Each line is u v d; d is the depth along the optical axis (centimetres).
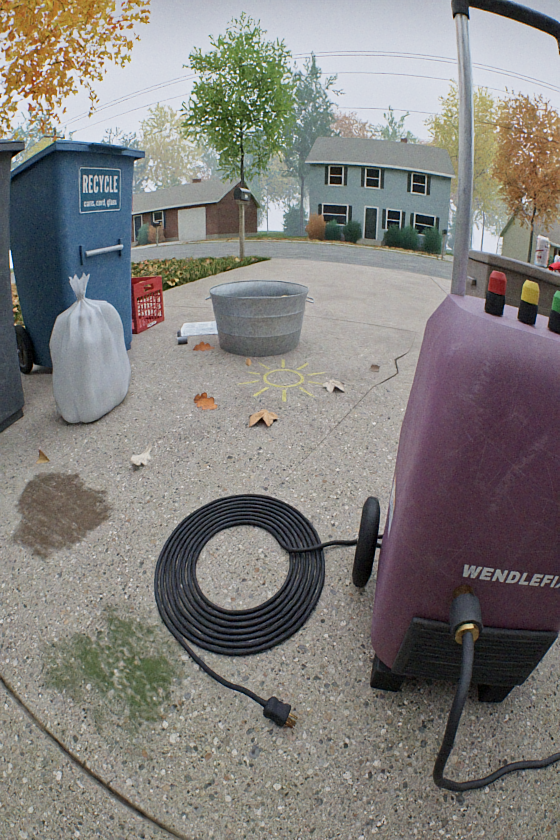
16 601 51.4
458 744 35.8
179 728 39.7
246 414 118.9
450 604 32.7
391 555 38.1
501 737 34.6
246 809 31.1
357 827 28.6
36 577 57.4
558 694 36.7
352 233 2229.7
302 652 51.5
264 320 158.2
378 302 303.8
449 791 30.3
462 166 34.1
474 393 26.5
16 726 32.3
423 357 39.3
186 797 31.5
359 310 267.6
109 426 110.5
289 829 29.0
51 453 95.4
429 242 2033.4
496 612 31.2
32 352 148.5
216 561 67.1
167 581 61.0
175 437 105.7
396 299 326.4
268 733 40.3
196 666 48.5
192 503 81.2
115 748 35.2
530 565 27.5
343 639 53.3
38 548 63.9
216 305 164.7
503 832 22.4
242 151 1810.0
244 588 62.1
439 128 2481.7
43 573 58.7
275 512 78.4
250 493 85.1
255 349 165.8
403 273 574.7
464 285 39.4
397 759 35.9
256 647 51.3
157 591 58.9
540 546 26.6
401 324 236.8
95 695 41.2
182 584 61.0
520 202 1613.3
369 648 51.6
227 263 537.2
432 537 30.5
